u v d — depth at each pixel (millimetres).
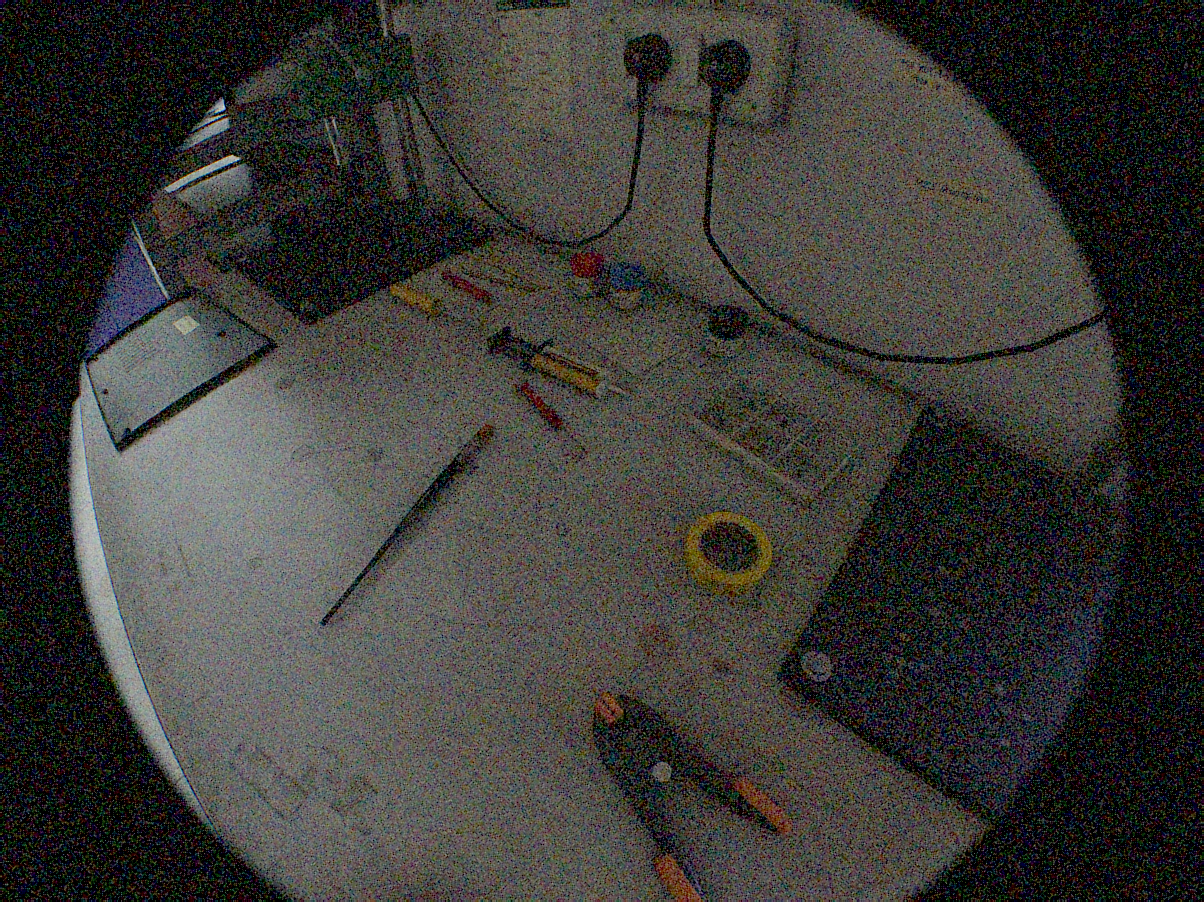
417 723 247
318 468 373
